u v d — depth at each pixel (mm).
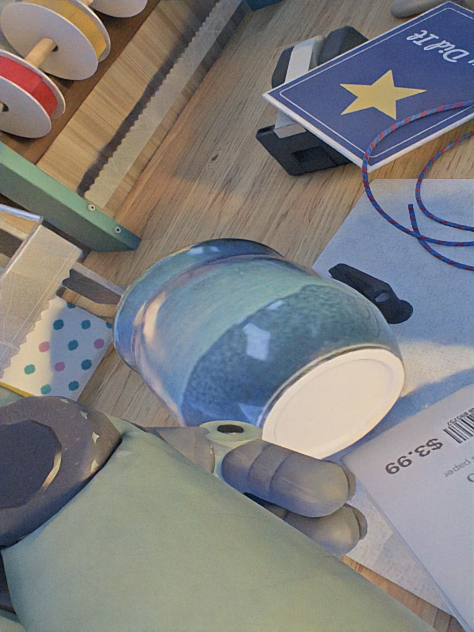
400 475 240
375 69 392
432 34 398
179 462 63
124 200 599
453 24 399
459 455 231
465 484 216
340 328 224
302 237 410
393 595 243
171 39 639
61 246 321
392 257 352
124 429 70
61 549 51
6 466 62
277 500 106
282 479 105
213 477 64
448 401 266
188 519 52
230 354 220
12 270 300
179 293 252
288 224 428
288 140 415
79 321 408
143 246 523
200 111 624
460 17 401
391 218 349
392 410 292
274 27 647
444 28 399
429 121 360
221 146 553
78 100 541
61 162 547
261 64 610
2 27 468
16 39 478
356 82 389
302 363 215
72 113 538
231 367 219
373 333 233
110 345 460
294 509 104
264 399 216
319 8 613
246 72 619
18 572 53
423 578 239
